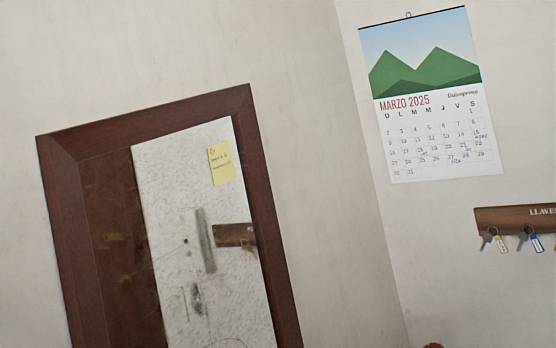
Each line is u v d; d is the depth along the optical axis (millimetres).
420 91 1883
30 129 1071
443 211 1869
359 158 1934
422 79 1879
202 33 1476
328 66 1903
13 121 1050
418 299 1915
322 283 1645
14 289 991
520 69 1751
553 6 1704
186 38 1429
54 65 1136
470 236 1833
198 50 1452
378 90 1947
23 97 1074
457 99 1830
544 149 1727
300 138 1705
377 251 1902
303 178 1676
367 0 1963
